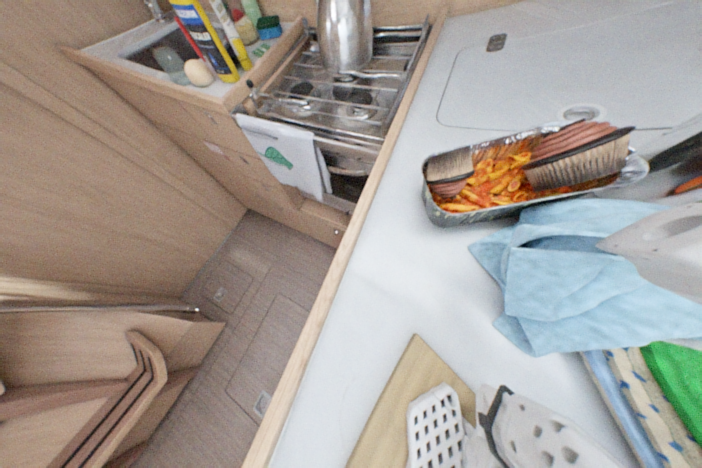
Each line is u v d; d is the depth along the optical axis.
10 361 0.740
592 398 0.196
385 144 0.366
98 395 0.810
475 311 0.233
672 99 0.321
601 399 0.195
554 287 0.180
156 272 1.173
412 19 0.606
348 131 0.484
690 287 0.108
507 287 0.201
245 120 0.545
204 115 0.677
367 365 0.226
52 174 0.842
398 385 0.201
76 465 0.776
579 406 0.194
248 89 0.603
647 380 0.183
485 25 0.514
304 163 0.557
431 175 0.258
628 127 0.205
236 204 1.495
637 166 0.226
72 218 0.898
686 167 0.226
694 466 0.167
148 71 0.727
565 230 0.182
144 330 0.886
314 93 0.604
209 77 0.637
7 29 0.749
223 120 0.640
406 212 0.312
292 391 0.212
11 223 0.820
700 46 0.352
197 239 1.310
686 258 0.102
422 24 0.572
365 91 0.583
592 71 0.374
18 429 0.760
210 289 1.323
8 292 0.832
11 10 0.750
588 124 0.216
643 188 0.246
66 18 0.806
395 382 0.202
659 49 0.365
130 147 0.953
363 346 0.235
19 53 0.764
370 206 0.322
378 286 0.265
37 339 0.758
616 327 0.185
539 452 0.096
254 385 1.022
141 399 0.819
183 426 1.011
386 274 0.271
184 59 0.956
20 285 0.872
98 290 1.017
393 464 0.179
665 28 0.381
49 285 0.915
